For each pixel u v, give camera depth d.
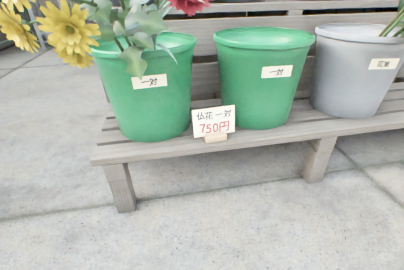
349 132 0.540
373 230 0.494
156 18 0.291
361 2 0.627
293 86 0.495
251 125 0.531
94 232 0.503
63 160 0.718
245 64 0.451
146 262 0.446
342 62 0.511
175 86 0.447
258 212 0.540
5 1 0.163
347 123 0.554
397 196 0.571
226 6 0.574
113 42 0.516
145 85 0.418
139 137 0.494
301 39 0.526
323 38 0.531
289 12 0.605
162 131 0.488
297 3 0.599
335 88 0.549
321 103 0.596
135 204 0.558
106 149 0.483
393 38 0.447
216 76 0.658
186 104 0.502
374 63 0.483
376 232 0.490
